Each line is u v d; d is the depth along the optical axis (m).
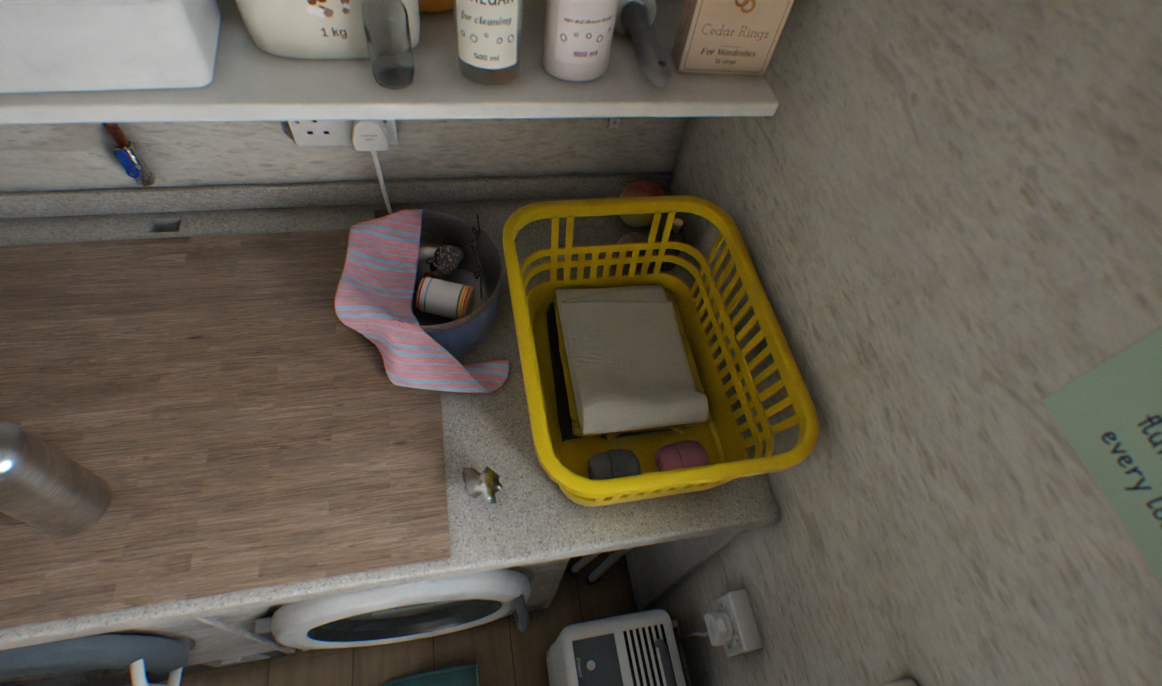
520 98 0.584
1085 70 0.380
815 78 0.653
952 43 0.476
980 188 0.463
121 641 0.923
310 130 0.859
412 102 0.560
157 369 0.808
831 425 0.683
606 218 1.072
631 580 1.608
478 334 0.865
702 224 0.985
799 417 0.697
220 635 1.090
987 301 0.466
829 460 0.693
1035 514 0.443
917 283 0.535
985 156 0.456
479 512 0.764
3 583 0.654
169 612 0.662
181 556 0.690
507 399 0.854
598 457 0.777
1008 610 0.474
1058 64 0.396
